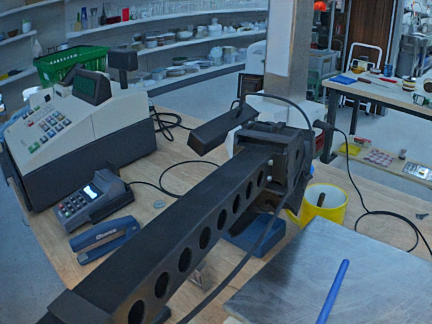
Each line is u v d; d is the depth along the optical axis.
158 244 0.175
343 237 0.458
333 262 0.414
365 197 0.741
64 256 0.472
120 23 3.157
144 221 0.597
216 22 4.926
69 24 2.934
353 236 0.461
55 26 2.763
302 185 0.441
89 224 0.561
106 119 0.667
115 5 3.419
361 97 2.017
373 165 2.347
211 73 4.748
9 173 0.516
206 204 0.225
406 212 0.702
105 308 0.122
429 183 2.186
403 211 0.704
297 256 0.418
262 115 0.713
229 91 4.256
